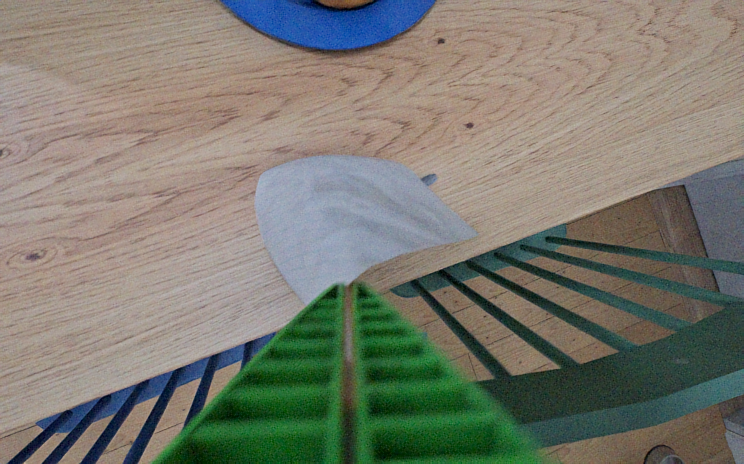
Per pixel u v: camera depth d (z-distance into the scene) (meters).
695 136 0.454
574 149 0.424
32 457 0.945
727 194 1.198
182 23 0.356
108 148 0.339
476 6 0.412
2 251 0.321
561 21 0.430
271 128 0.366
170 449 0.062
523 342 1.196
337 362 0.091
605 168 0.430
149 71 0.349
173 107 0.351
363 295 0.154
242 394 0.078
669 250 1.307
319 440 0.068
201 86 0.356
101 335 0.330
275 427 0.068
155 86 0.349
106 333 0.331
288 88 0.371
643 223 1.297
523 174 0.411
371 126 0.384
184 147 0.351
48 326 0.324
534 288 1.212
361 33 0.366
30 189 0.327
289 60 0.372
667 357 0.320
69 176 0.333
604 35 0.439
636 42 0.446
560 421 0.250
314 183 0.276
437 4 0.404
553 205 0.415
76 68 0.338
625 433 1.242
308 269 0.214
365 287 0.153
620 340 0.368
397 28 0.372
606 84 0.436
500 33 0.415
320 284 0.200
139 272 0.338
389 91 0.389
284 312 0.359
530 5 0.424
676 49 0.456
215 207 0.353
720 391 0.273
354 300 0.136
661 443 1.265
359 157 0.343
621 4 0.445
